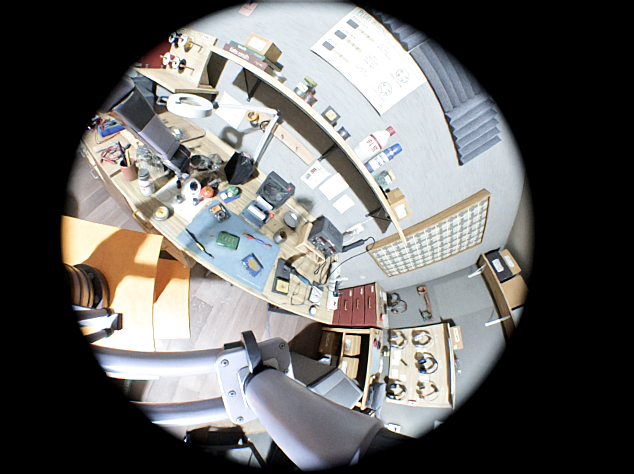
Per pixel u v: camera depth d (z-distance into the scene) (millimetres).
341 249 641
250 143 599
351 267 1228
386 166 512
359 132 444
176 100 163
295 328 1261
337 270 815
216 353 57
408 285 1239
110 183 249
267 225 642
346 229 878
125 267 209
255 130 540
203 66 202
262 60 194
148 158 252
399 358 775
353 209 756
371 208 711
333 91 342
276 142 574
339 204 757
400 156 450
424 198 538
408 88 226
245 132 554
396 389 550
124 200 316
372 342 911
